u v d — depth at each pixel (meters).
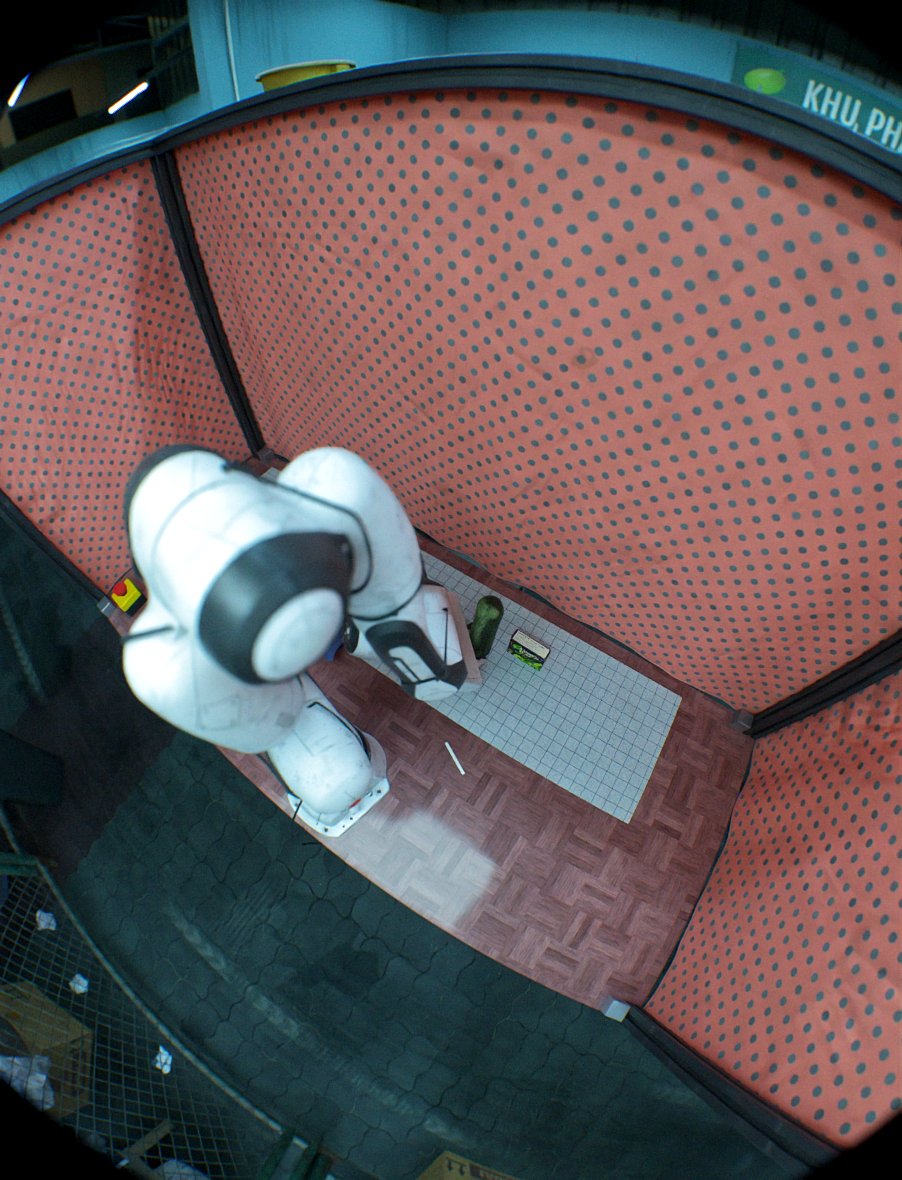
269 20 0.837
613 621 0.933
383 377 0.769
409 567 0.412
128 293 0.649
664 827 0.754
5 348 0.466
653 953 0.617
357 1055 0.927
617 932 0.645
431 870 0.710
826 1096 0.154
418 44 1.475
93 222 0.477
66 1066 0.544
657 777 0.810
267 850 1.307
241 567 0.211
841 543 0.466
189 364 0.907
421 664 0.505
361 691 0.892
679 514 0.624
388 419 0.858
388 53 1.418
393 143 0.387
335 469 0.310
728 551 0.609
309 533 0.250
